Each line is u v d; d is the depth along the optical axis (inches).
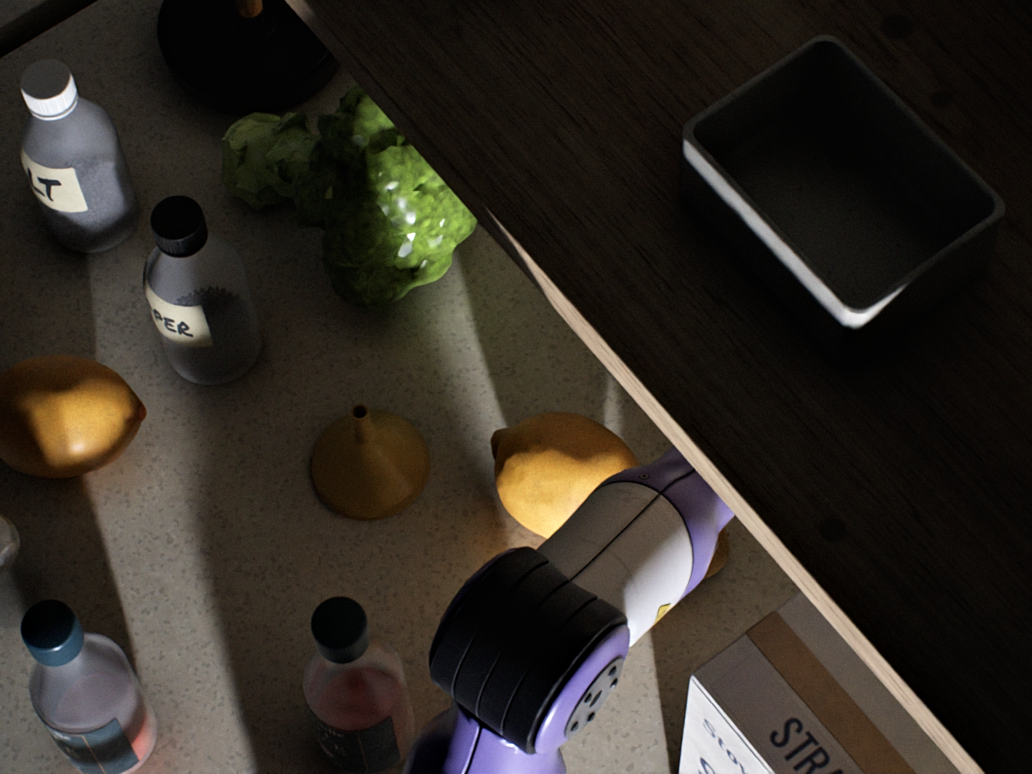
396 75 35.35
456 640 32.81
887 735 41.84
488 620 32.70
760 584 52.25
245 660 51.75
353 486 52.89
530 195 34.21
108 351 55.73
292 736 50.84
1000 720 30.04
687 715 44.30
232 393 55.06
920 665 30.45
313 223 53.14
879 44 35.35
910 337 32.85
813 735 41.88
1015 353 32.67
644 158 34.47
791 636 42.81
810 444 32.07
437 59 35.47
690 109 34.87
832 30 35.50
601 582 33.61
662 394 32.53
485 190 34.28
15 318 56.26
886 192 33.81
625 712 50.87
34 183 54.65
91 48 60.16
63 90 52.22
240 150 55.70
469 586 33.01
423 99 35.12
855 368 32.63
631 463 51.39
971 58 35.17
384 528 53.22
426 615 52.14
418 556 52.85
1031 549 31.20
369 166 51.93
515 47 35.54
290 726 50.96
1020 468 31.79
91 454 52.37
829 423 32.22
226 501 53.68
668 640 51.66
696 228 33.84
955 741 29.96
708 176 32.67
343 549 52.99
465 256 56.71
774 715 42.08
